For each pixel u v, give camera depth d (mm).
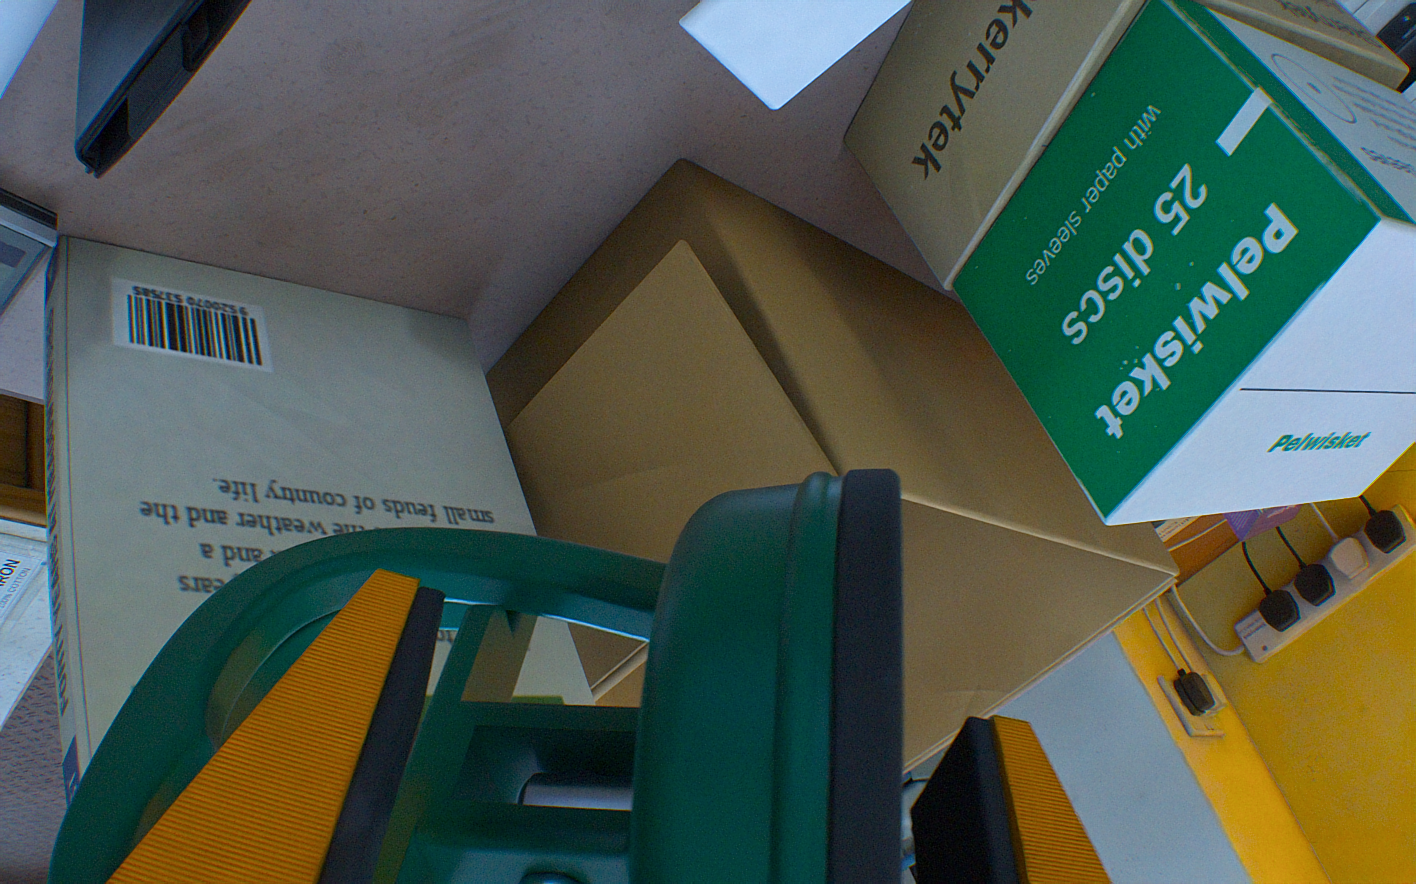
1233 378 302
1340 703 1477
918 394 431
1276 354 294
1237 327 301
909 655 624
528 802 89
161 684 97
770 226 442
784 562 74
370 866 70
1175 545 1525
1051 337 360
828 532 75
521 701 344
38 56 303
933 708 606
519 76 376
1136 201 330
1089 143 344
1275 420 329
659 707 69
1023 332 370
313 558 109
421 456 389
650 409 387
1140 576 543
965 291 393
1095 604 556
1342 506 1541
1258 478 361
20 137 320
